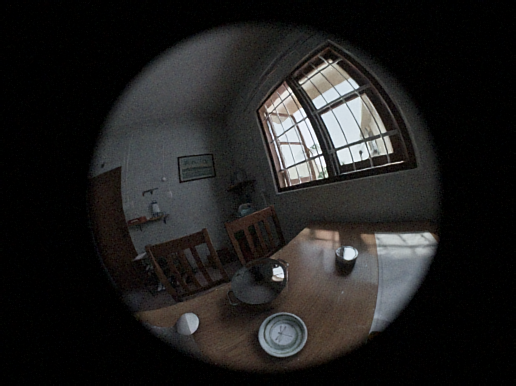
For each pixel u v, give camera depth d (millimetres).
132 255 414
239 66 544
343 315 61
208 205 1323
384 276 75
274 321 95
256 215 633
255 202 1291
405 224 135
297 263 282
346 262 172
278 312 121
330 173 506
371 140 268
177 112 897
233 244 486
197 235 407
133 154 538
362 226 316
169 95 514
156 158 822
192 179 1179
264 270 208
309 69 308
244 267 241
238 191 1661
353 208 405
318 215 608
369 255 164
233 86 880
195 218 1177
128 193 521
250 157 1137
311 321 79
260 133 883
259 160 1005
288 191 793
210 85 720
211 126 1386
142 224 643
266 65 457
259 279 178
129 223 438
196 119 1192
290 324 82
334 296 115
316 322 73
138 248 519
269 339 55
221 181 1486
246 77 745
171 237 906
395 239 132
